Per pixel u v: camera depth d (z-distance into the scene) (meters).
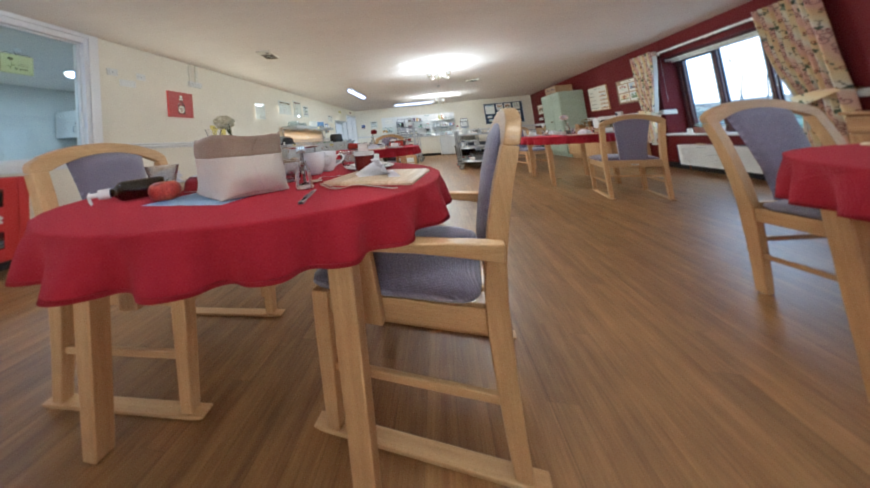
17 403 0.794
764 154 1.086
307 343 0.952
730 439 0.584
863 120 1.904
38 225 0.497
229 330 1.049
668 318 0.950
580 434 0.613
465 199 0.992
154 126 2.938
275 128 5.152
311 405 0.726
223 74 4.030
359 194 0.575
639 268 1.285
